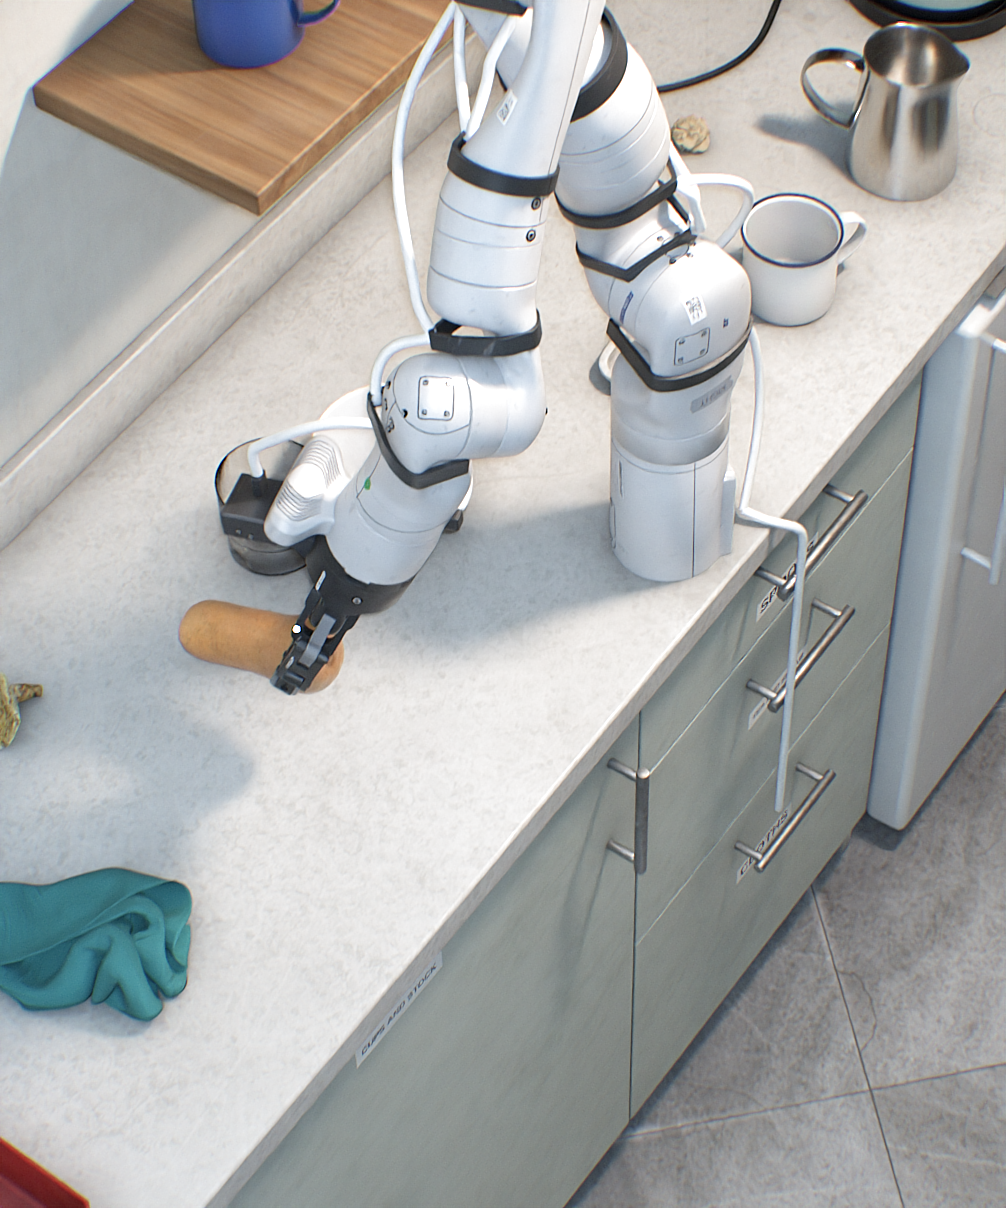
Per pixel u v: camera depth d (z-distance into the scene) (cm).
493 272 181.8
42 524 237.6
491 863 216.6
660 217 210.8
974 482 277.4
